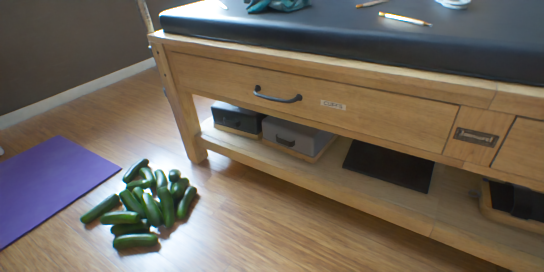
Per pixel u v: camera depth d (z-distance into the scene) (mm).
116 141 1469
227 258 885
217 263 873
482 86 504
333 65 638
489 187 816
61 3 1729
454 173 915
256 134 1107
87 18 1871
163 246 934
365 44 612
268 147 1088
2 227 1026
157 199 1111
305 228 960
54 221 1049
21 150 1450
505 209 747
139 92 1960
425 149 632
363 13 744
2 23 1529
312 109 746
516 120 506
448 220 768
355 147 995
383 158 944
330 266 844
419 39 557
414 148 648
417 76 555
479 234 728
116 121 1642
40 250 948
